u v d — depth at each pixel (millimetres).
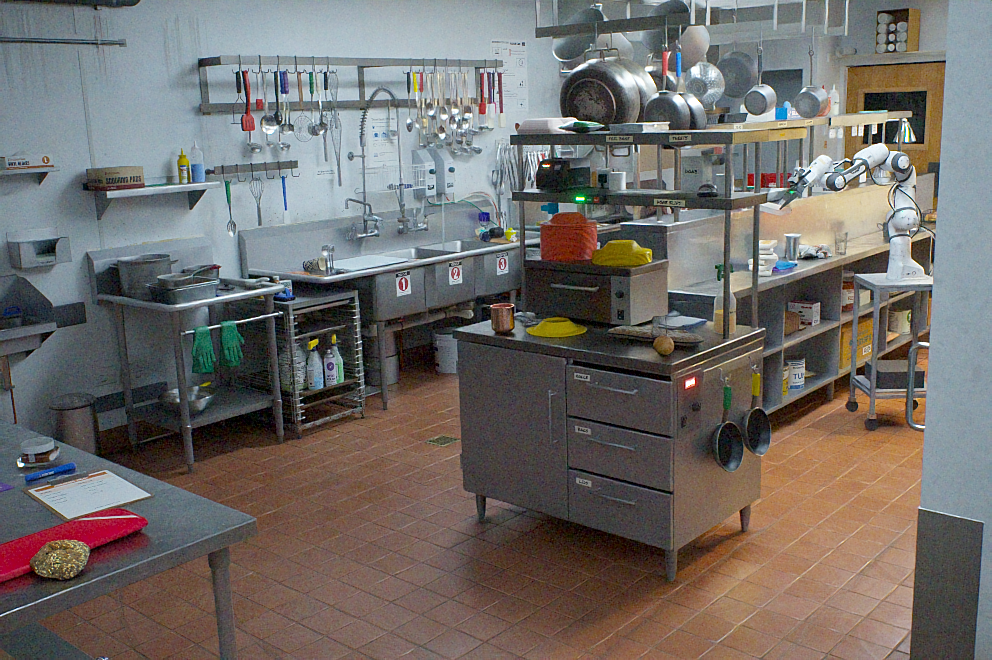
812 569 4087
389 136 7188
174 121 5931
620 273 4344
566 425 4153
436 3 7385
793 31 5403
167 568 2281
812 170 5490
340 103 6785
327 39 6689
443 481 5200
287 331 5824
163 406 5783
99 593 2163
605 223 8440
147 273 5515
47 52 5338
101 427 5808
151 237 5906
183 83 5946
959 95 771
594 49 5157
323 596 4001
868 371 5948
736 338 4126
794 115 5932
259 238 6384
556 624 3723
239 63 5886
